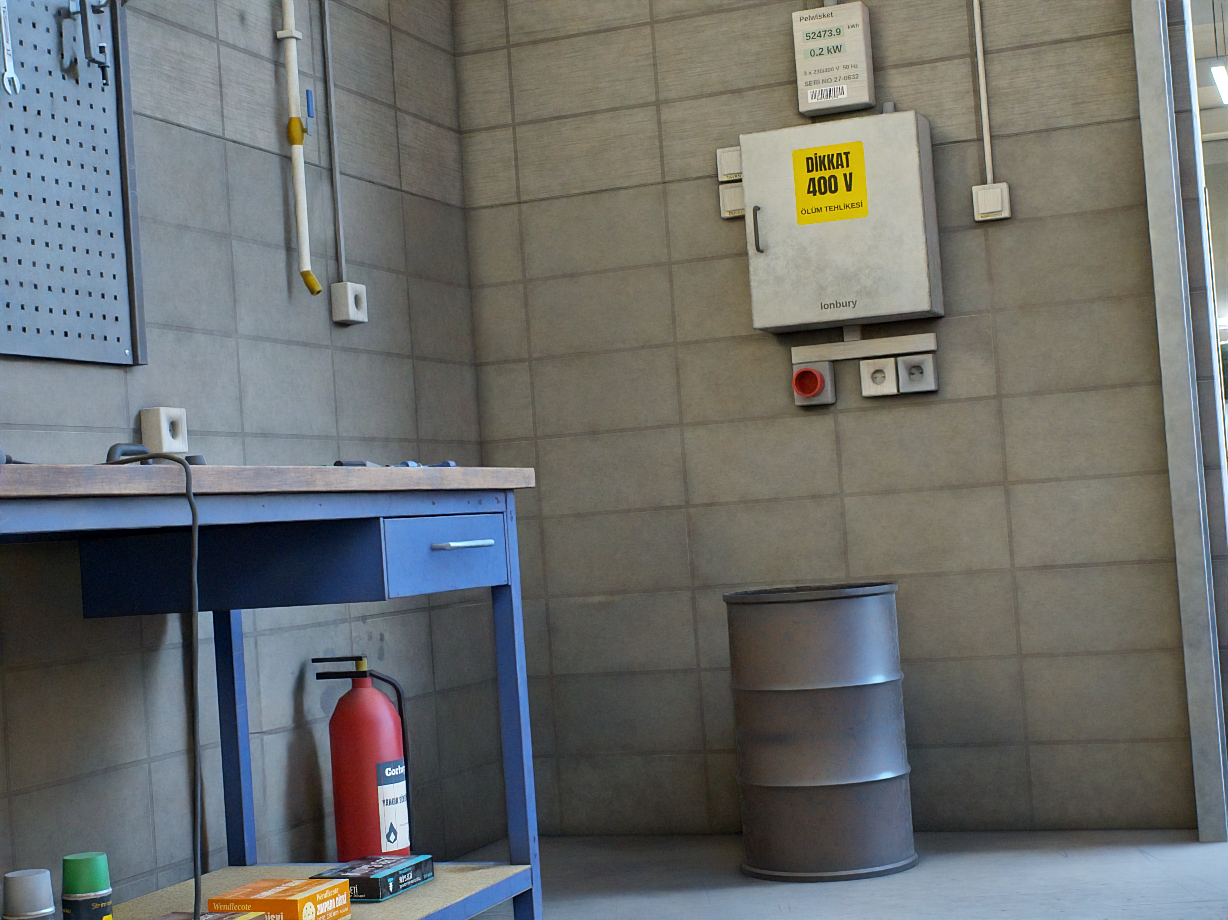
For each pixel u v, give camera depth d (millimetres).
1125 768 4426
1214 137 20895
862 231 4486
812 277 4527
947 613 4574
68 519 2307
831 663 4073
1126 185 4438
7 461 2547
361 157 4515
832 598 4077
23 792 3223
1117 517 4438
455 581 3265
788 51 4725
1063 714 4477
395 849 3987
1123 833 4379
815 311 4523
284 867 3617
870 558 4641
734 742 4757
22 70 3339
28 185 3329
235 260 3968
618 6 4883
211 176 3909
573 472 4914
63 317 3391
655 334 4840
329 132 4381
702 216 4799
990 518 4541
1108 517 4445
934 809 4581
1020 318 4520
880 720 4109
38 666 3284
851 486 4659
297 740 4045
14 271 3276
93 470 2310
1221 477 4358
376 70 4621
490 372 4999
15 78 3237
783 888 4016
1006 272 4533
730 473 4767
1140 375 4423
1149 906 3594
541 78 4956
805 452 4700
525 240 4967
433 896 3216
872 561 4639
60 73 3438
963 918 3604
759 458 4741
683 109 4819
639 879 4233
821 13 4619
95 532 3312
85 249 3465
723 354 4776
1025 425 4514
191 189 3837
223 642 3686
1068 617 4475
